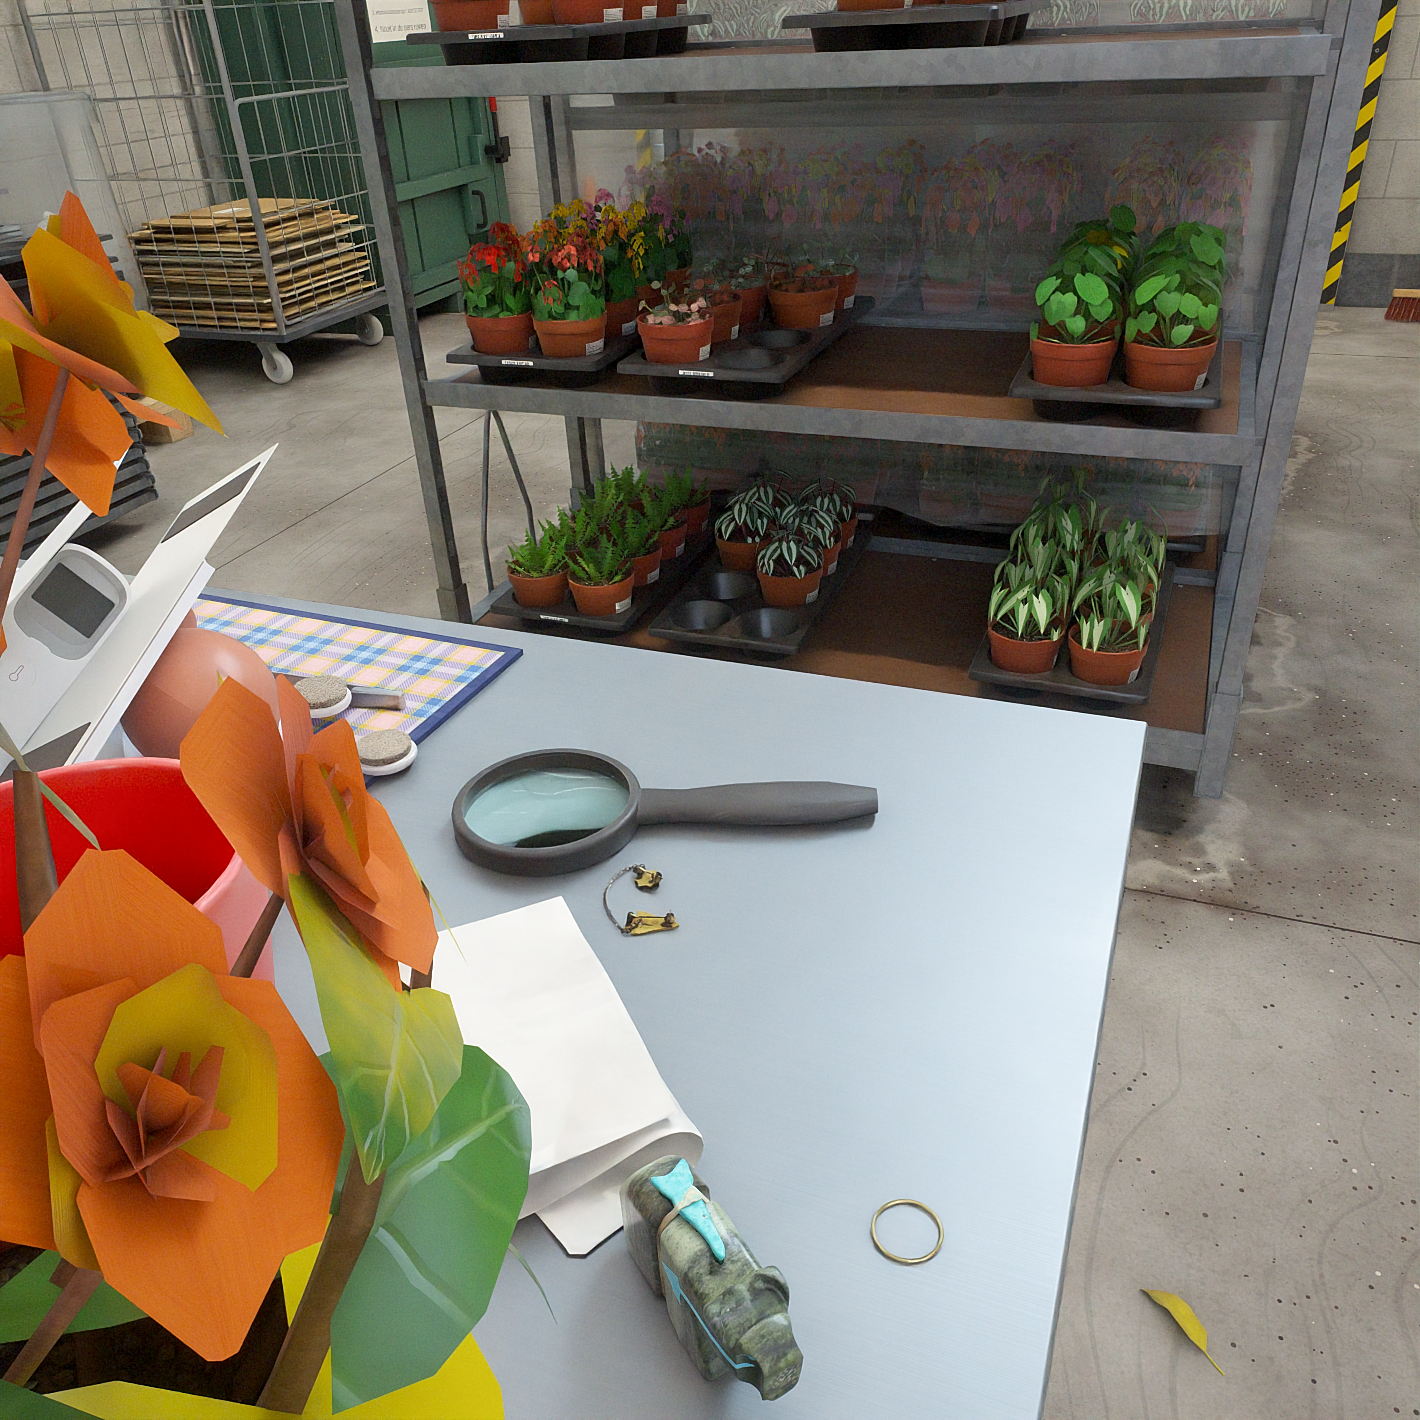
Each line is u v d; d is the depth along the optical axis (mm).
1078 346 1592
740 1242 276
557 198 2298
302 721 107
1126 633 1823
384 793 501
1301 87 2258
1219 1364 1181
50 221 114
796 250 2315
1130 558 1955
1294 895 1770
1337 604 2563
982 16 1434
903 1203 321
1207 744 1766
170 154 4698
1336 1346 1191
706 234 2442
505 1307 300
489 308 1893
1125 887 1803
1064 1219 314
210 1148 86
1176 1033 1551
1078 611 2037
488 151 5390
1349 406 3696
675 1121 328
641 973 401
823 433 1748
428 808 490
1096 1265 1278
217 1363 193
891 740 518
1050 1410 1151
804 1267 306
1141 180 2088
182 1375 192
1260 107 1860
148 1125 83
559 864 445
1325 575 2687
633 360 1847
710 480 2575
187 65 4705
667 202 2414
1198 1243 1294
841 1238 313
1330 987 1608
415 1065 108
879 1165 331
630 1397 280
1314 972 1633
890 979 393
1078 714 529
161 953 84
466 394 1938
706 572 2246
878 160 2452
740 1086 358
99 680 461
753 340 1961
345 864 107
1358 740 2113
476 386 1923
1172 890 1792
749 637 2011
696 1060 367
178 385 117
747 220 2438
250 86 4812
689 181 2352
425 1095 107
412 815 486
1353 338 4358
